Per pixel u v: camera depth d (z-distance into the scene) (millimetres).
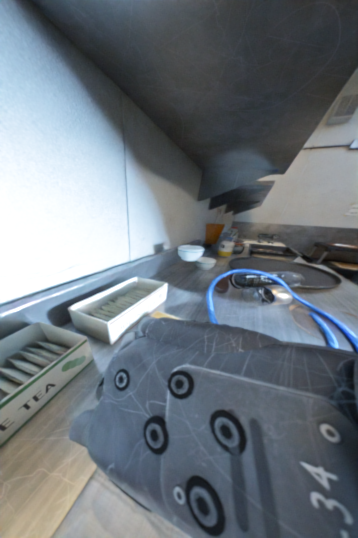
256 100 250
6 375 152
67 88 190
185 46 177
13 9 140
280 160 489
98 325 213
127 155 295
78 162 229
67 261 266
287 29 156
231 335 58
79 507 98
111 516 97
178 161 463
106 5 145
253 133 346
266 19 149
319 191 1761
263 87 225
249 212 2105
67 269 271
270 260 758
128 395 52
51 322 241
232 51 179
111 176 284
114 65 204
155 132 342
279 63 190
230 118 299
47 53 167
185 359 54
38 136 182
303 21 149
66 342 201
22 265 212
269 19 149
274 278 377
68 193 231
